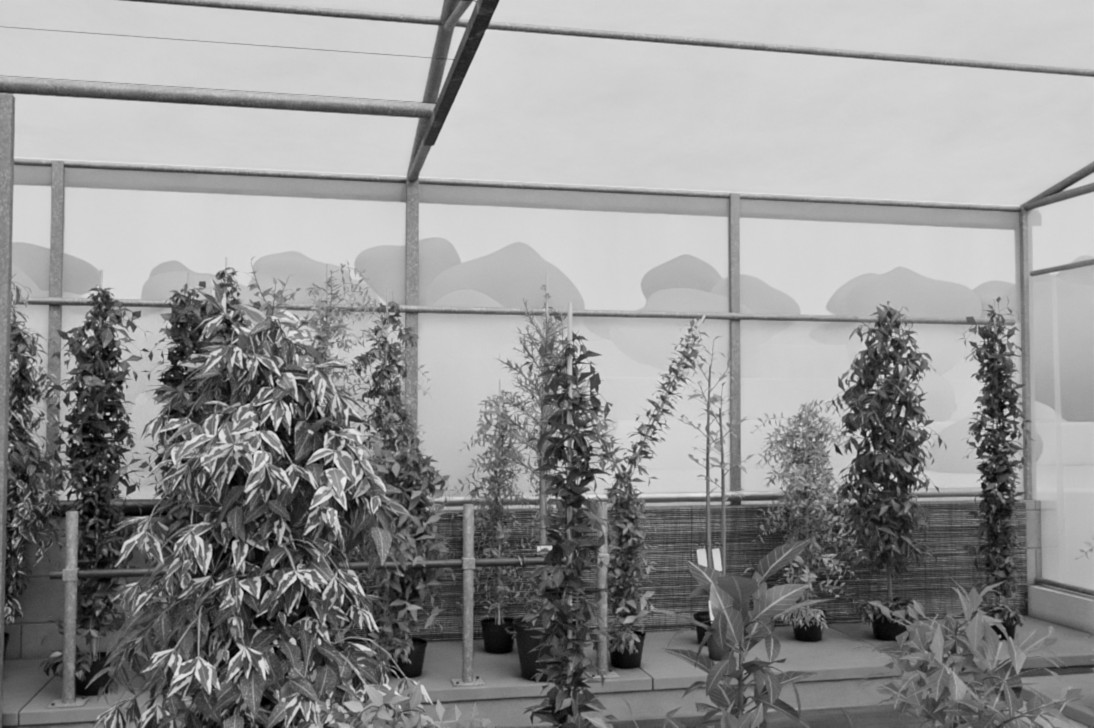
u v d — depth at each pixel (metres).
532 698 4.257
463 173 5.214
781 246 5.625
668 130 4.846
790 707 2.214
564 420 2.292
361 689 1.939
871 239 5.738
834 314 5.675
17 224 4.833
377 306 5.114
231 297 4.663
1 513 3.787
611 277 5.420
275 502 1.837
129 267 4.928
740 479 5.499
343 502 1.802
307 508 1.858
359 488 1.890
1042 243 5.791
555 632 2.206
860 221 5.728
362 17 3.792
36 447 4.311
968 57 4.317
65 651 3.940
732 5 3.868
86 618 4.081
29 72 4.133
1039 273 5.748
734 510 5.391
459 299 5.250
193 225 4.996
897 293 5.759
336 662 1.939
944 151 5.190
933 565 5.618
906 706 2.250
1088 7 3.986
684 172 5.311
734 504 5.488
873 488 5.022
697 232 5.528
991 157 5.282
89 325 4.145
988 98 4.668
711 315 5.471
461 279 5.256
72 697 3.944
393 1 3.759
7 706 3.915
